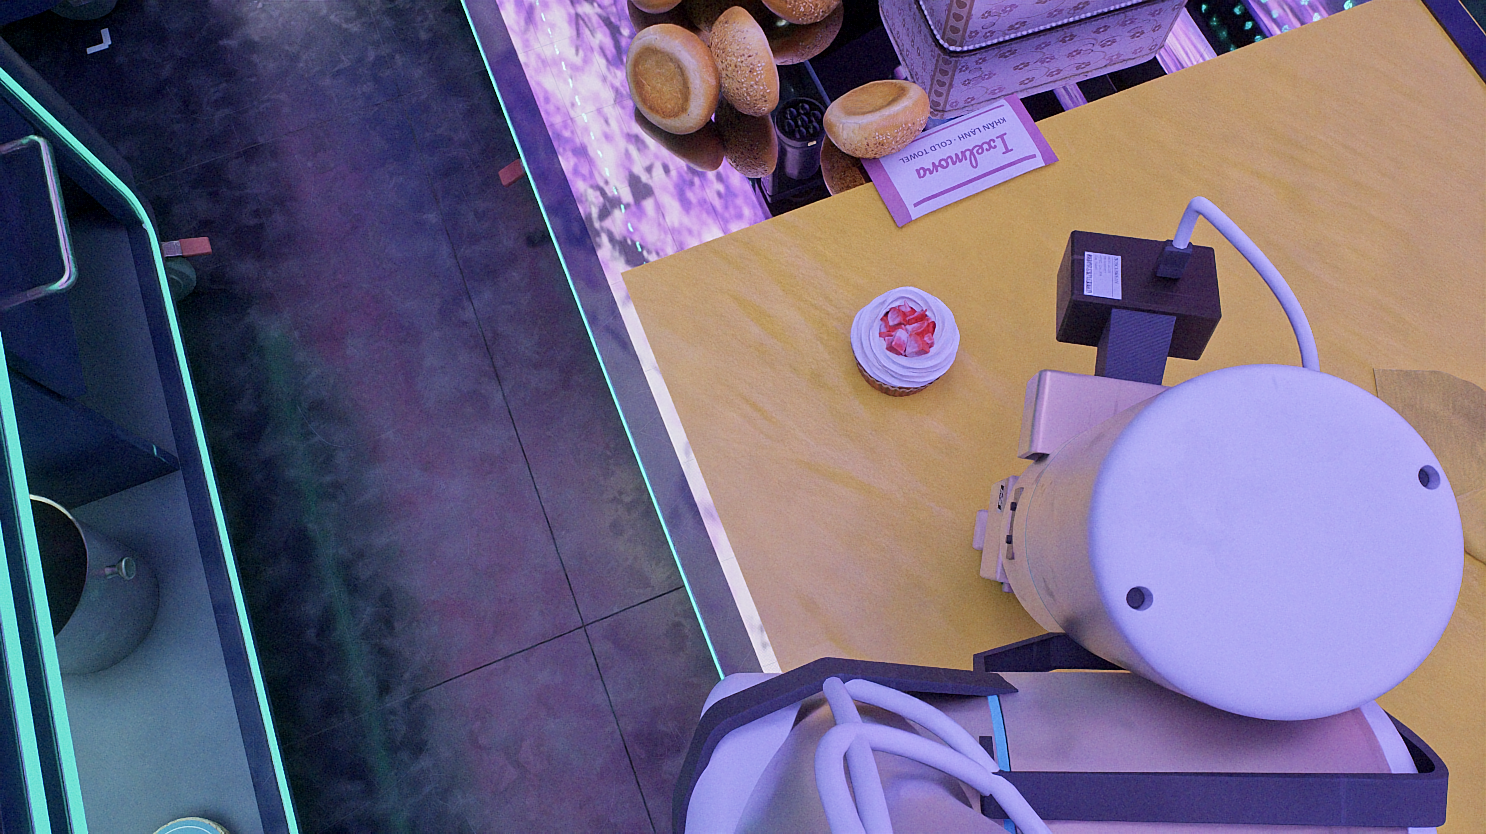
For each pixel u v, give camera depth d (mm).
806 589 638
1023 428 457
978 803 297
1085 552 300
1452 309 693
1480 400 665
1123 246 490
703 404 679
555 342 1351
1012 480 504
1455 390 669
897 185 719
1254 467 282
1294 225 716
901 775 268
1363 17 773
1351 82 754
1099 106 751
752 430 673
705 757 311
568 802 1164
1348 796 280
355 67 1499
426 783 1173
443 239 1404
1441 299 696
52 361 909
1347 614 275
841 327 696
